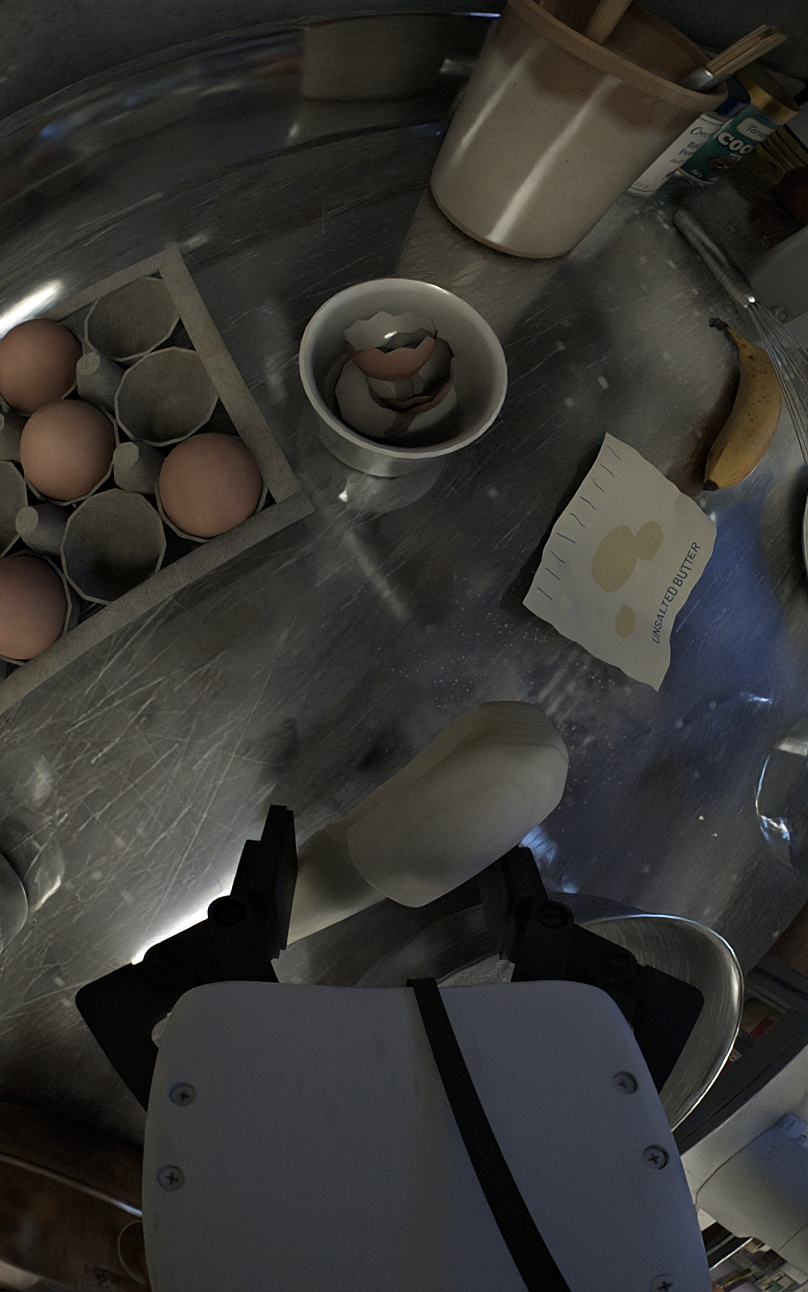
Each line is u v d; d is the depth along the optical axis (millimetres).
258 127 200
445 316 225
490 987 93
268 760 224
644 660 288
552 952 110
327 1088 61
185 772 209
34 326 140
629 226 324
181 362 193
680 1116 187
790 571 358
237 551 194
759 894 338
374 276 252
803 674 359
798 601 360
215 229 218
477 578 266
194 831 208
